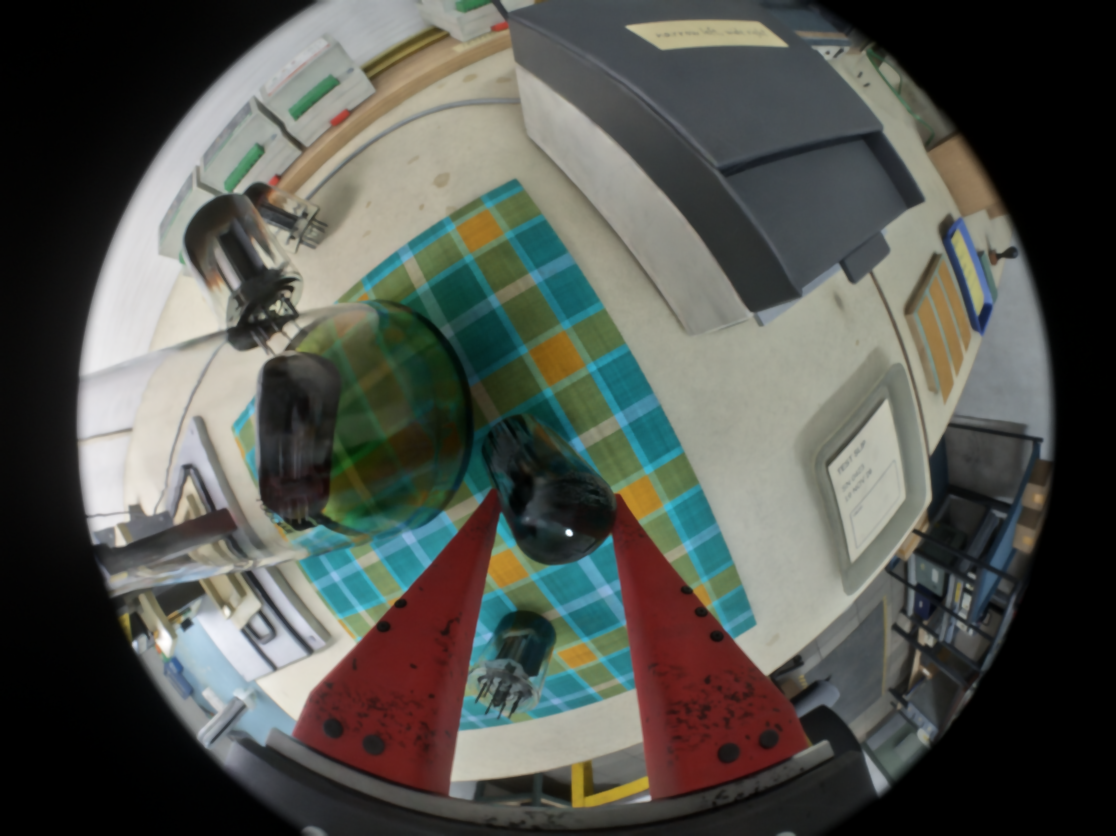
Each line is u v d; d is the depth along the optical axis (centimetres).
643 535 10.5
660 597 7.7
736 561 19.3
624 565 9.9
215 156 8.2
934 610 94.6
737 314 11.4
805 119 6.2
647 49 6.0
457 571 8.3
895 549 19.7
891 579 119.9
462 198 16.9
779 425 18.4
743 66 6.0
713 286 11.7
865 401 18.2
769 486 18.8
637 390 17.7
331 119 13.1
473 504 18.4
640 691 6.3
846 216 8.3
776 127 6.4
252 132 9.2
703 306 13.6
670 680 5.2
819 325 17.6
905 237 19.9
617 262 17.4
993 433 56.6
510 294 17.2
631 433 17.9
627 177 11.3
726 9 5.2
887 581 119.8
